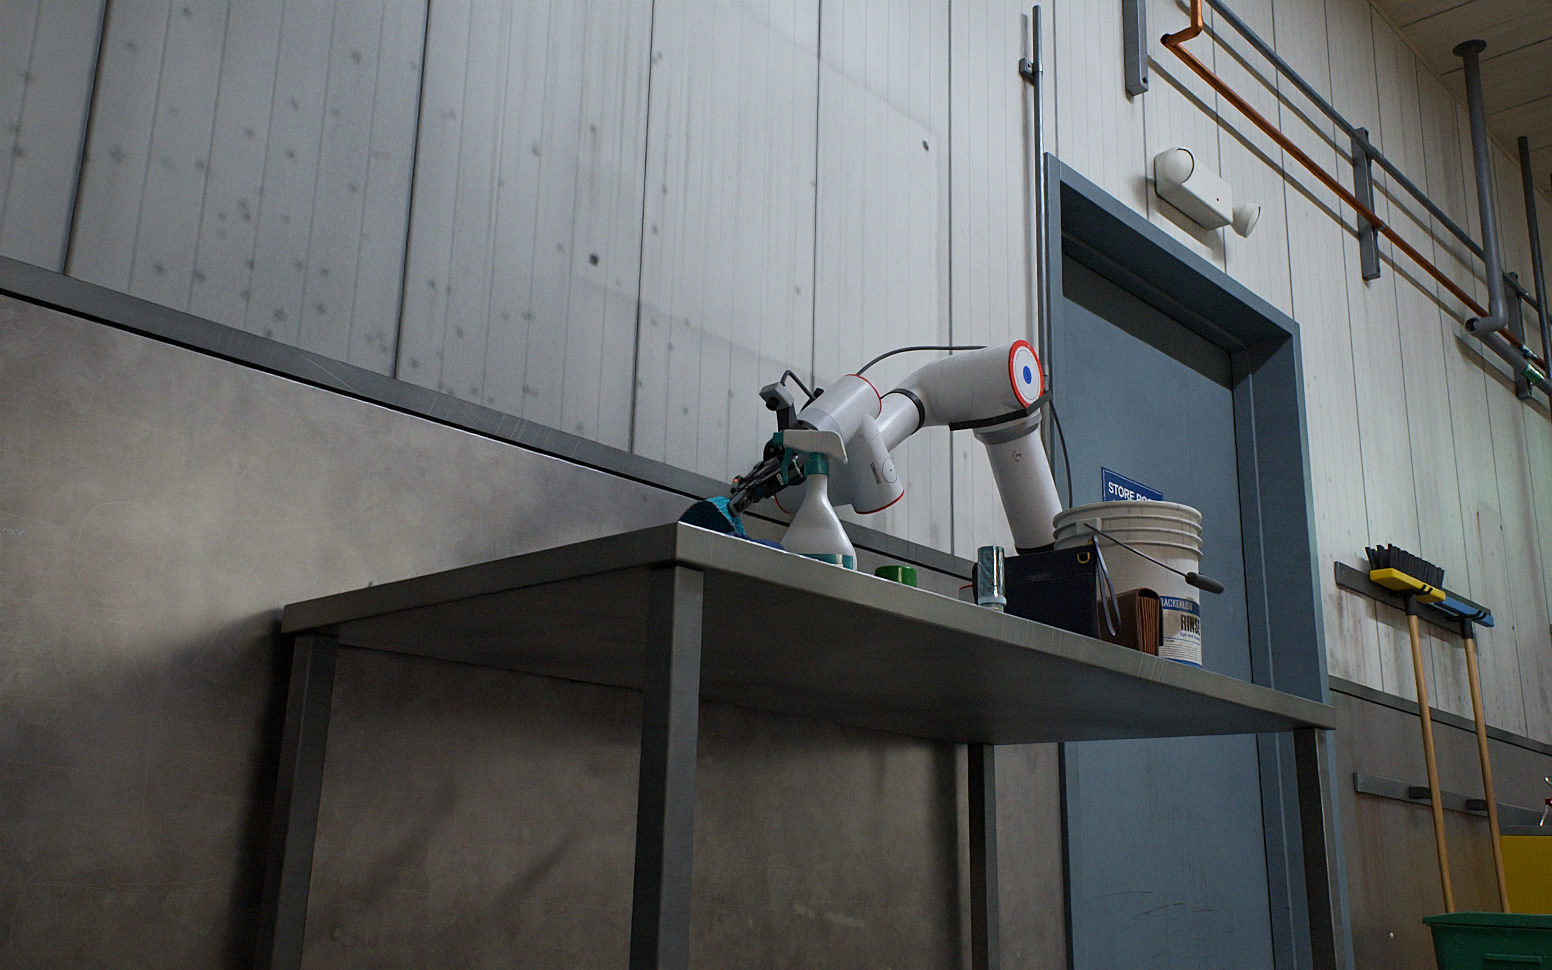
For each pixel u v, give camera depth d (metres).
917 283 2.818
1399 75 5.250
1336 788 3.811
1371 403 4.514
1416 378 4.855
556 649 1.767
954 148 2.997
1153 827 3.454
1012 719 2.287
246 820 1.653
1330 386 4.294
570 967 1.946
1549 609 5.496
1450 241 5.373
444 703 1.866
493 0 2.130
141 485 1.627
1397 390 4.703
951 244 2.930
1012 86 3.214
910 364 2.756
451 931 1.822
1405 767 4.211
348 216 1.883
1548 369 5.746
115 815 1.551
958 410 2.430
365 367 1.863
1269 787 3.874
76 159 1.637
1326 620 3.985
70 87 1.646
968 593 2.585
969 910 2.605
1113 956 3.231
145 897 1.560
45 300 1.583
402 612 1.555
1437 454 4.880
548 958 1.922
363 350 1.865
